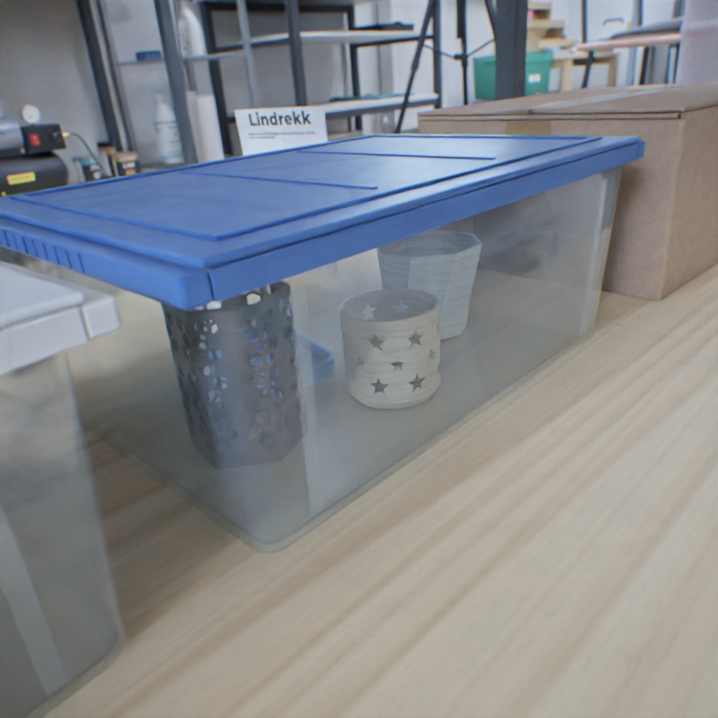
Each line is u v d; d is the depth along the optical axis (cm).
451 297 48.2
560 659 23.1
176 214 28.5
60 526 32.4
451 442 37.0
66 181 188.9
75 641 25.5
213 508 32.8
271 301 32.9
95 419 42.8
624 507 30.6
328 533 30.4
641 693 21.6
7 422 43.3
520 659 23.2
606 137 43.6
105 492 34.9
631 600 25.3
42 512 33.6
